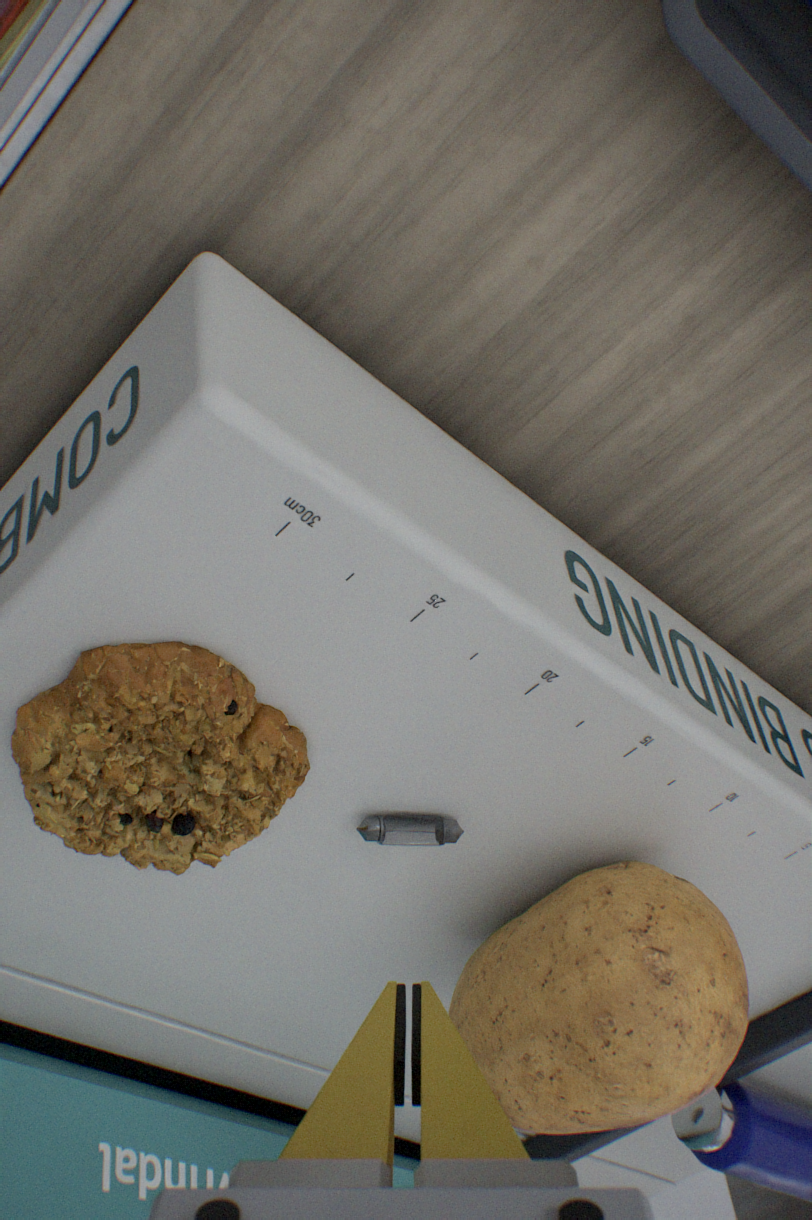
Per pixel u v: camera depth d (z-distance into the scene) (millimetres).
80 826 343
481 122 297
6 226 301
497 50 285
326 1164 187
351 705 342
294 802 370
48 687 322
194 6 271
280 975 441
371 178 304
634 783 384
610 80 293
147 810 340
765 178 316
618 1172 617
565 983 372
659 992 362
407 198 308
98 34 275
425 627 323
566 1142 554
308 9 274
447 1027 247
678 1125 518
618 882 384
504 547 334
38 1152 409
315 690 335
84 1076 442
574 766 374
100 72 278
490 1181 183
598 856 410
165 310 300
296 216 308
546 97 294
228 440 274
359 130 295
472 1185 182
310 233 312
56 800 335
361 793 371
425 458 326
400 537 301
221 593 306
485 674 339
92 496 289
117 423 295
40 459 326
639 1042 361
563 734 362
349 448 297
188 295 292
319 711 342
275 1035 472
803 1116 545
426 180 306
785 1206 3800
